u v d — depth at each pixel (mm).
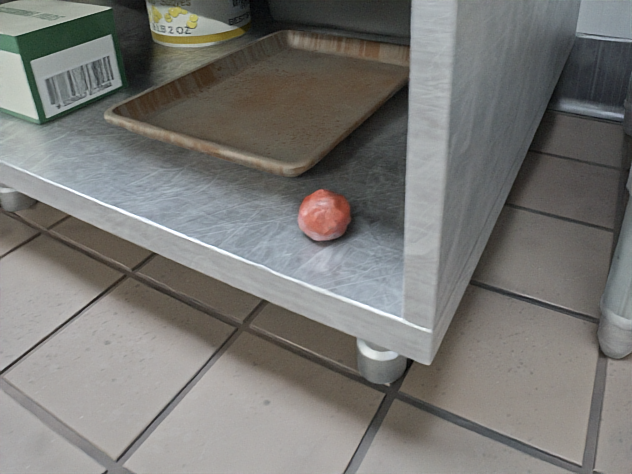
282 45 750
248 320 507
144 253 593
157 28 781
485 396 422
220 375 446
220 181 438
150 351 468
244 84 630
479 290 533
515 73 375
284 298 343
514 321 494
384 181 434
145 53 752
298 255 352
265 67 682
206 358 462
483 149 319
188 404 420
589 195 683
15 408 412
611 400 413
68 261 581
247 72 667
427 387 432
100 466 371
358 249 357
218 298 529
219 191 424
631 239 397
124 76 628
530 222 634
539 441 385
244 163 451
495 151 359
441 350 466
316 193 362
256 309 520
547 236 609
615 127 859
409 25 773
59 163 468
